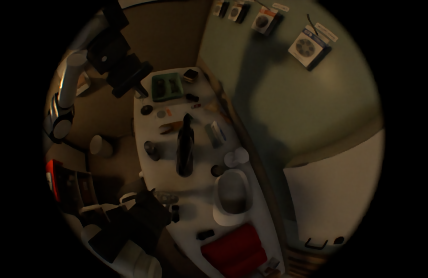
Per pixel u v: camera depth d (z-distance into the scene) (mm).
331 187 86
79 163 518
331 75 86
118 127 908
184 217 305
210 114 511
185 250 233
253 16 154
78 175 407
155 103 452
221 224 301
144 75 170
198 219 314
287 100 216
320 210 98
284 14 80
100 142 837
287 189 269
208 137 460
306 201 139
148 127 400
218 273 178
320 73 109
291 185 181
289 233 239
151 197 203
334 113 110
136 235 74
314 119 162
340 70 59
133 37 277
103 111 592
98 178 745
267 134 315
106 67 89
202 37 482
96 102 464
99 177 759
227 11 207
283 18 93
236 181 416
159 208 196
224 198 375
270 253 267
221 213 312
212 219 327
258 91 294
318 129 157
